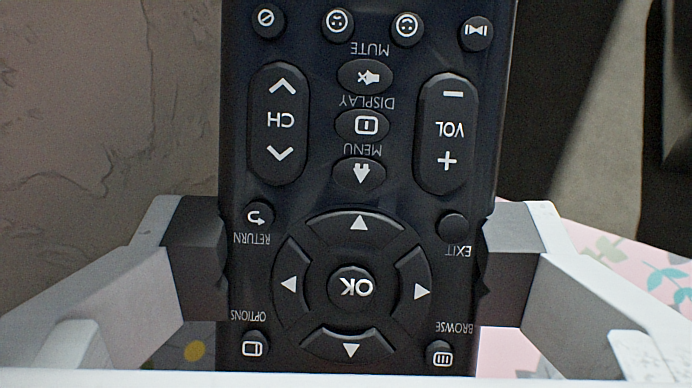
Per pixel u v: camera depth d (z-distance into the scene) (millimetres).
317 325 98
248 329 99
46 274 382
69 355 68
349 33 87
